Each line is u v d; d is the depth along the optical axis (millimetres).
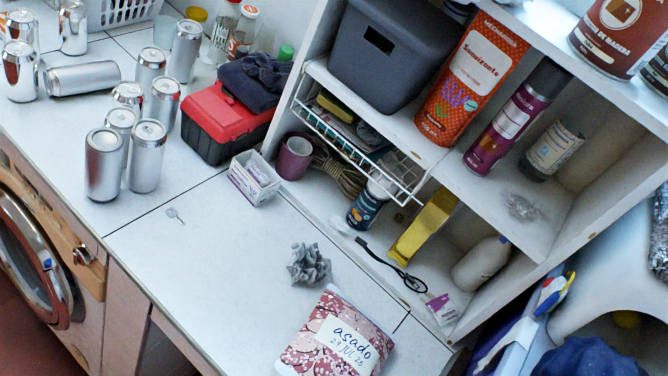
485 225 1121
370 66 858
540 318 762
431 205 960
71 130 1019
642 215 756
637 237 708
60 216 946
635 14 590
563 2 792
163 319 847
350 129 999
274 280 961
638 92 651
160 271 884
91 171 859
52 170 939
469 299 1094
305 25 1199
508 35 757
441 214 957
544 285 800
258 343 862
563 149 866
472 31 795
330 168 1161
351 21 837
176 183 1030
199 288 891
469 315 984
